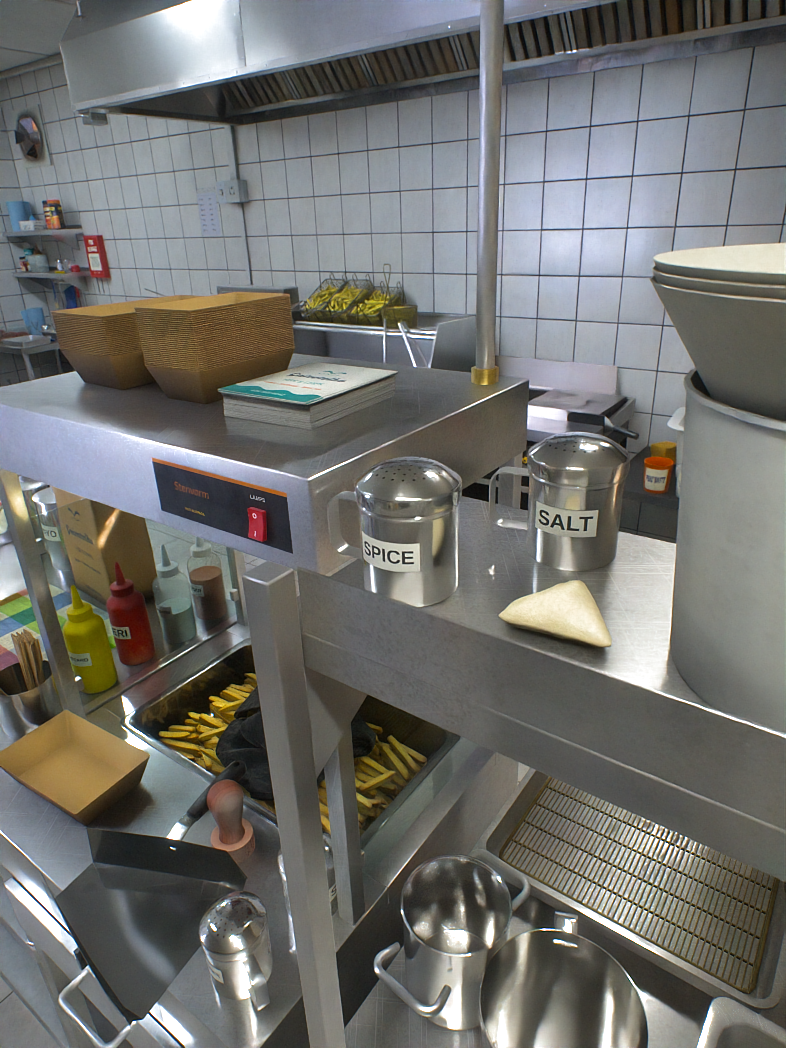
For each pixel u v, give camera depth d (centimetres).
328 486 61.6
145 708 124.1
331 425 74.3
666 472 266.7
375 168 358.8
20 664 121.2
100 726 120.5
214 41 263.4
